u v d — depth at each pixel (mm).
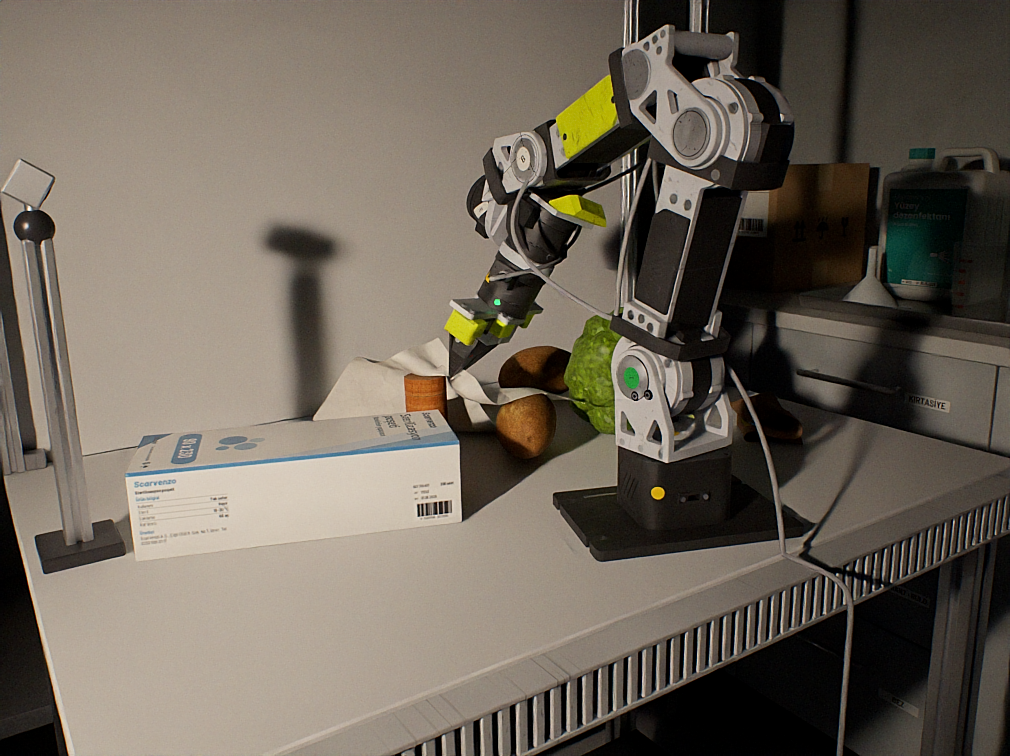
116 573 659
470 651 543
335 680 515
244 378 1020
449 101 1103
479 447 939
